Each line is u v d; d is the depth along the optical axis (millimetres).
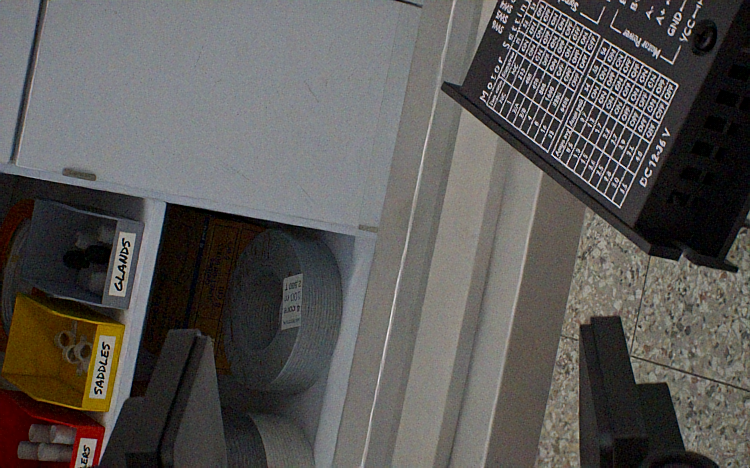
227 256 2236
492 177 410
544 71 337
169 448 212
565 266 409
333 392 2028
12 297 2150
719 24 291
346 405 455
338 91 1842
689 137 298
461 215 418
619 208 308
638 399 213
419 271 432
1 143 1603
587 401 228
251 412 2096
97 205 1918
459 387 413
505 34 352
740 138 306
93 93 1656
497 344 404
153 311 2352
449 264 420
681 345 1605
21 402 1829
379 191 1897
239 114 1766
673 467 202
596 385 220
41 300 1857
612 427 207
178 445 216
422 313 427
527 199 403
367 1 1849
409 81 453
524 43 345
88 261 1822
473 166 417
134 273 1773
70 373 1895
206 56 1730
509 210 409
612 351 227
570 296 1777
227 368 2266
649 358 1644
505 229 409
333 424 2014
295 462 2022
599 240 1748
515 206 407
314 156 1834
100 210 1857
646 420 222
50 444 1825
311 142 1829
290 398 2127
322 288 2030
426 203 435
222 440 252
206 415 238
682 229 311
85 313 1813
